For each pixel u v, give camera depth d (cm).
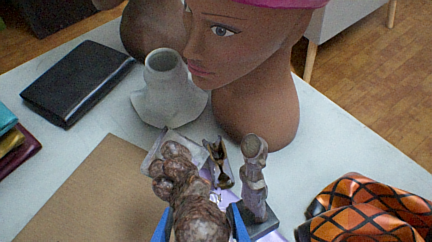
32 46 197.6
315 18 151.1
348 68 180.6
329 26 154.9
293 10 38.5
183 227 22.7
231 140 60.6
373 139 59.9
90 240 50.8
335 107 64.1
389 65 180.9
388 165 56.9
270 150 58.0
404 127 158.4
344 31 197.2
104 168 57.7
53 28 201.2
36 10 186.7
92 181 56.4
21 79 70.6
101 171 57.4
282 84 53.6
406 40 191.5
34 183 56.9
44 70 71.9
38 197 55.5
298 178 56.0
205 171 57.1
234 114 56.5
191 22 41.7
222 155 54.1
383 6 209.2
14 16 214.5
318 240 46.7
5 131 54.6
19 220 53.3
